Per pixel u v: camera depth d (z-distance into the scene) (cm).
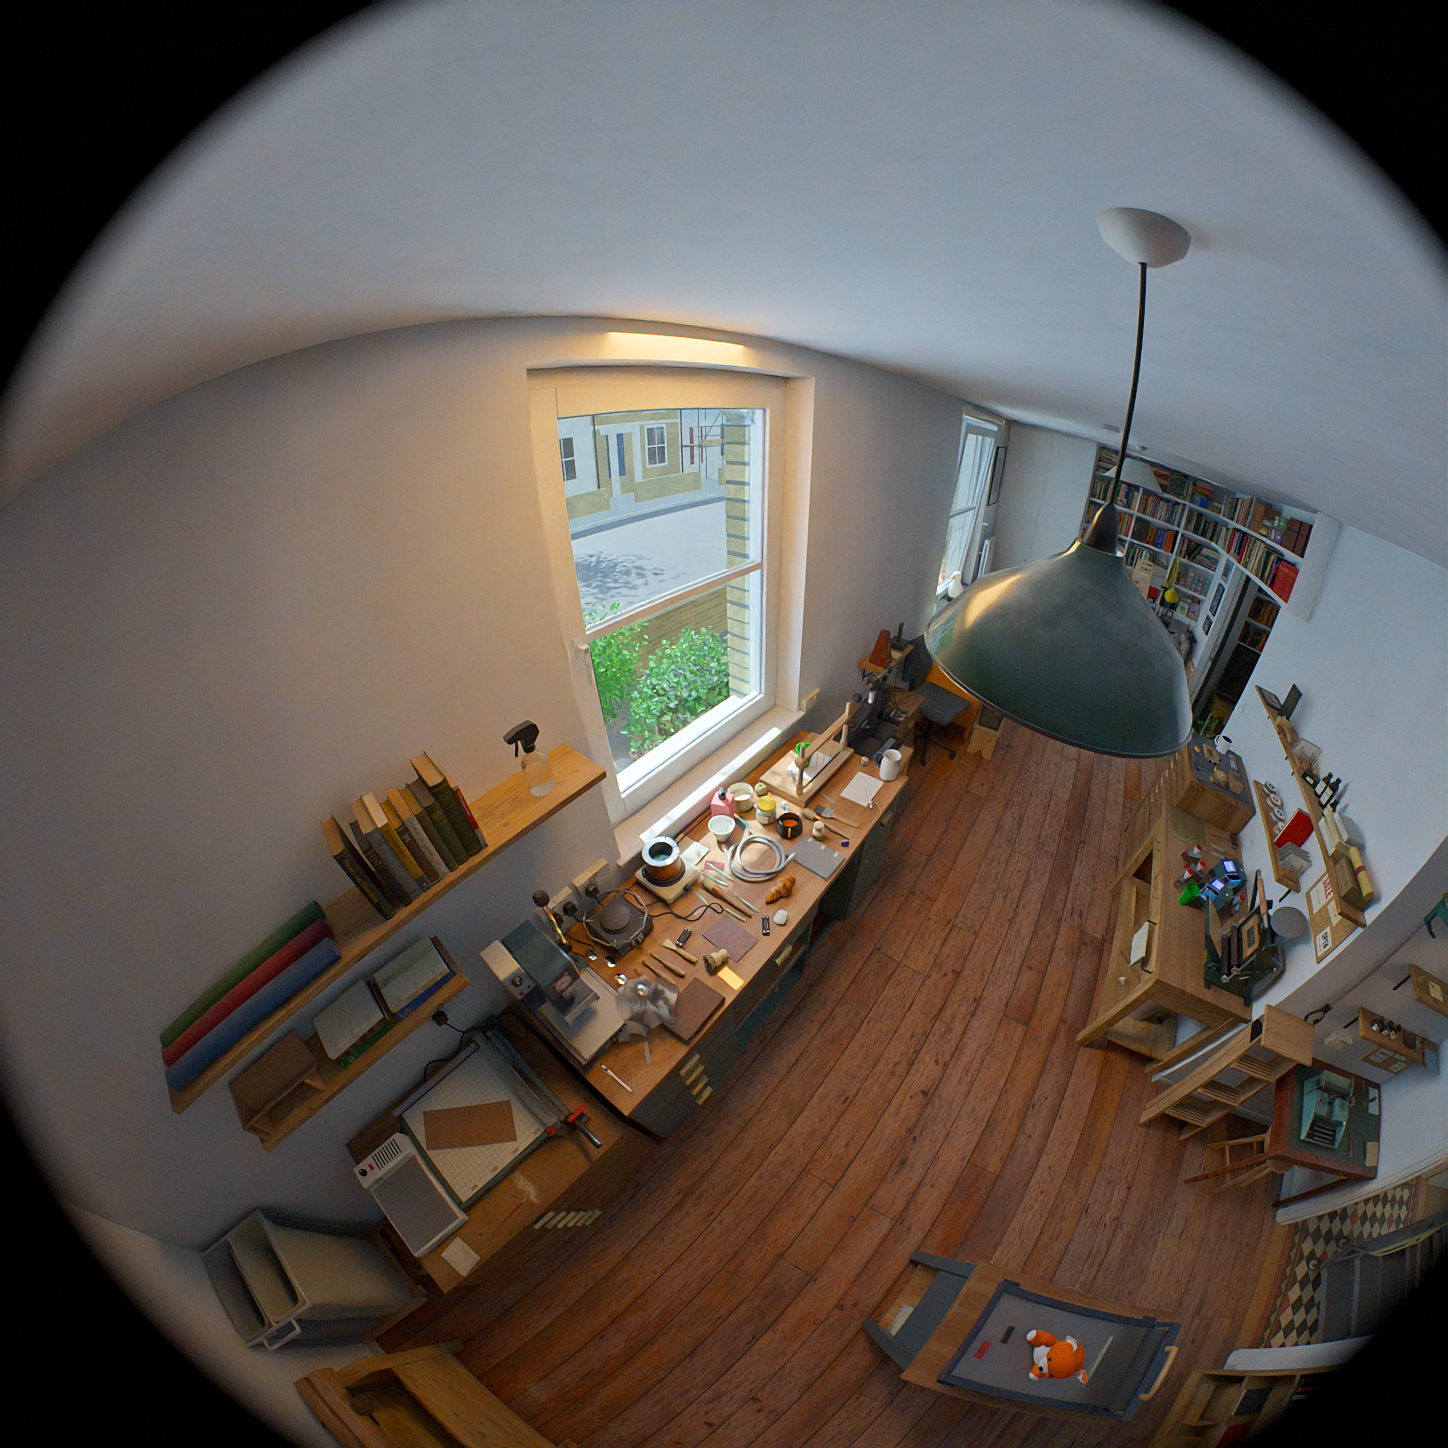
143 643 34.5
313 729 70.9
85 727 25.6
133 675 33.9
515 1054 125.8
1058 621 40.3
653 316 87.6
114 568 25.0
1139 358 28.4
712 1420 61.0
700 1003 139.7
